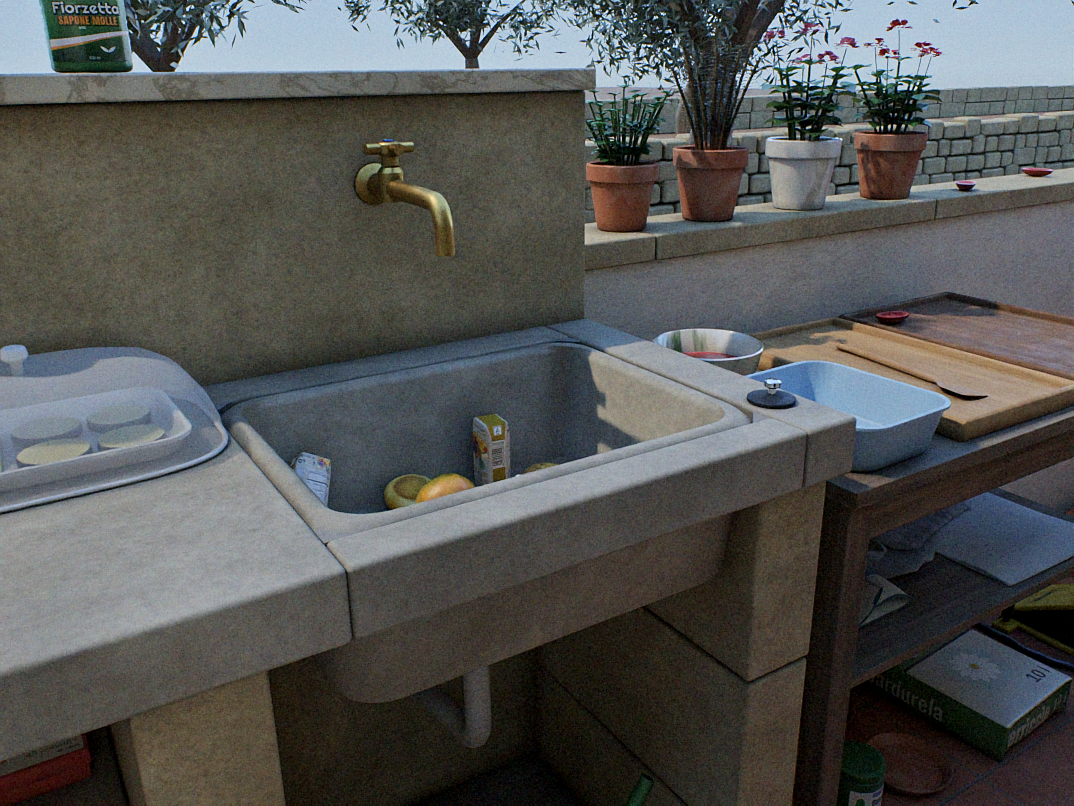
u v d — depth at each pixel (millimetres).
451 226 1038
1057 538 1694
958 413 1306
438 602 774
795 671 1147
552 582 926
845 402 1347
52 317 1034
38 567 724
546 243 1362
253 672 698
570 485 855
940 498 1256
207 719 722
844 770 1536
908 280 1953
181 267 1093
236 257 1125
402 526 782
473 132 1248
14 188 980
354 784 1453
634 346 1283
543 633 946
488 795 1549
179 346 1118
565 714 1522
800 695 1169
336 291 1206
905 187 1896
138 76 991
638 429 1180
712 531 1037
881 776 1531
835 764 1280
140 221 1055
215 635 672
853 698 1883
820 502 1076
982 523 1771
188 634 661
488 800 1538
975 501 1861
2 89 929
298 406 1110
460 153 1246
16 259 999
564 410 1315
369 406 1160
